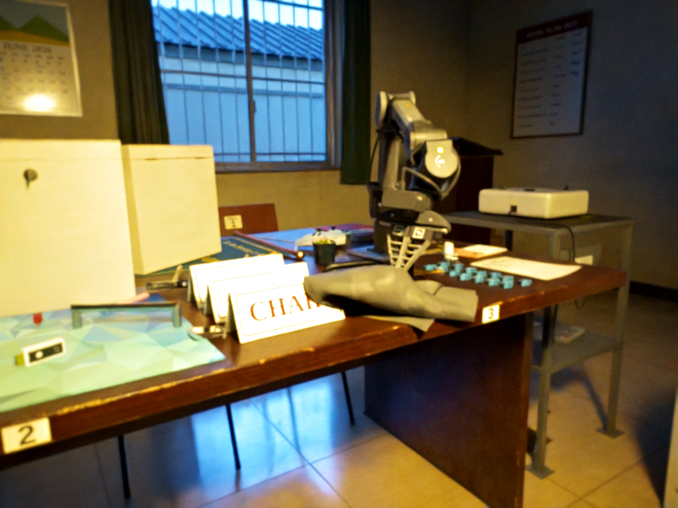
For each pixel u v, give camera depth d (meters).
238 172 3.627
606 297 3.561
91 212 0.887
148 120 3.202
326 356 0.716
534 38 4.072
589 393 2.131
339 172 4.116
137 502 1.496
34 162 0.837
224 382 0.635
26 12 2.828
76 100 3.022
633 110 3.494
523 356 1.282
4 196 0.827
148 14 3.110
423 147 0.889
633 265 3.616
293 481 1.578
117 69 3.008
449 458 1.575
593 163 3.780
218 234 1.404
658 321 3.035
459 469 1.541
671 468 1.388
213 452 1.742
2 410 0.535
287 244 1.569
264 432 1.864
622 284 1.132
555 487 1.532
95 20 3.019
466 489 1.522
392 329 0.777
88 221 0.888
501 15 4.326
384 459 1.685
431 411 1.623
